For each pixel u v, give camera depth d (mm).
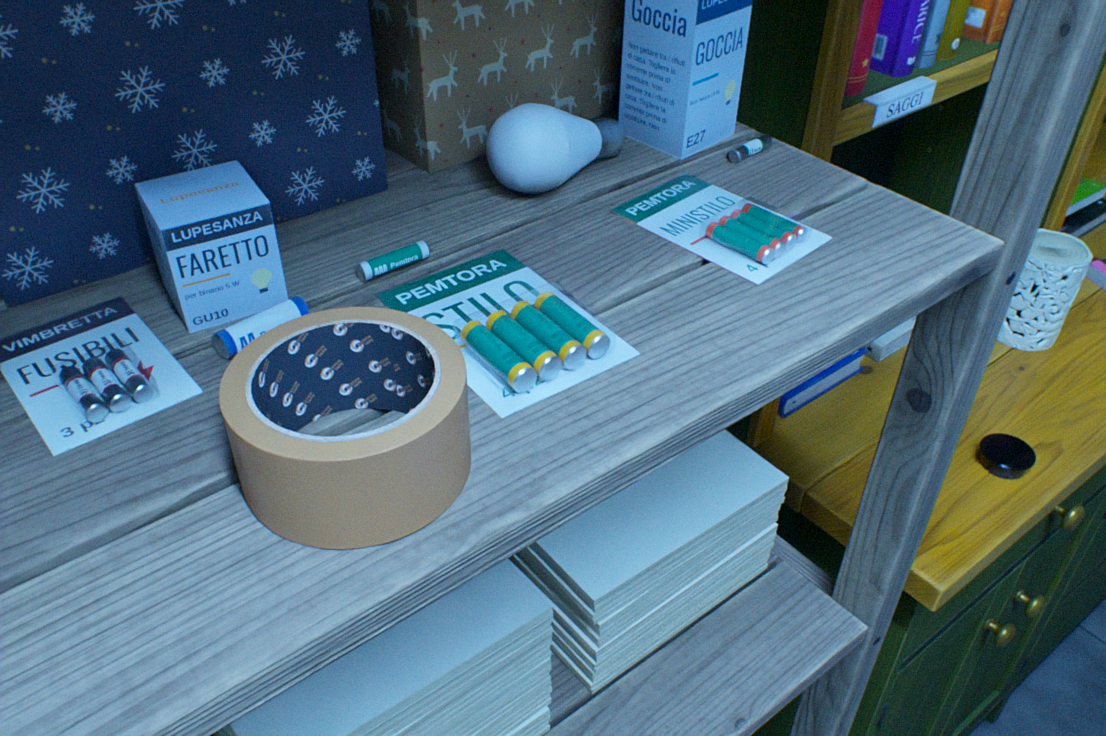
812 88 799
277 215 583
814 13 770
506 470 421
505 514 400
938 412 669
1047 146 539
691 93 633
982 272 579
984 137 565
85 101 484
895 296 530
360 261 554
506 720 692
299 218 593
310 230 581
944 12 901
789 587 847
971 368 644
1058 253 1134
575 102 693
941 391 660
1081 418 1089
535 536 411
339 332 423
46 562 381
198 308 493
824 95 795
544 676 694
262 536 390
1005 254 583
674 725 741
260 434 364
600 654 733
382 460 359
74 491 409
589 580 700
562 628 761
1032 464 1001
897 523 742
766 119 852
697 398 460
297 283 536
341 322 421
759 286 537
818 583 876
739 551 801
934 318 642
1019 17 522
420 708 608
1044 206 581
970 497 990
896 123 1384
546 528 413
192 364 478
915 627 1004
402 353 425
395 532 385
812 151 826
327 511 370
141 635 352
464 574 391
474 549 387
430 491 385
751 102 858
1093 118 1184
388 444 360
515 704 686
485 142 657
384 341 426
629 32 645
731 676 776
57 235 509
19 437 435
